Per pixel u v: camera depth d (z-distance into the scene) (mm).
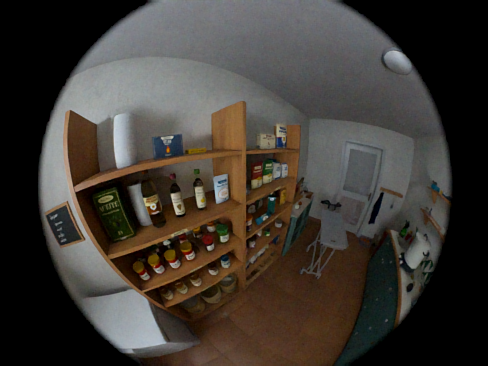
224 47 402
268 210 1148
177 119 612
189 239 809
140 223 444
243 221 776
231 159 702
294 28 186
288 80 820
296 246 1965
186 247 599
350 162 1841
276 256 1712
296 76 717
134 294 364
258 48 418
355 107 906
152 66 328
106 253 205
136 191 399
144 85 365
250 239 1115
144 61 266
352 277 1003
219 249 745
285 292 1137
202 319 743
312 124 2176
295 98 1251
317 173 2411
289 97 1253
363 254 1318
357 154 1674
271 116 1245
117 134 252
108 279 297
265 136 911
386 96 315
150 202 409
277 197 1529
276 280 1348
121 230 315
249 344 464
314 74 605
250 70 712
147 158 549
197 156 458
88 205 178
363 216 1747
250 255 1034
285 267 1555
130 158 326
